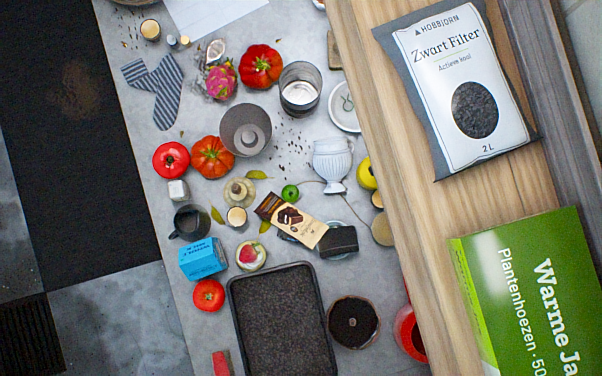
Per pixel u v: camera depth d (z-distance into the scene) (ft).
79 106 9.340
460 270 3.691
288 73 6.041
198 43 6.438
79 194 9.277
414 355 5.871
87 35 9.391
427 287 4.820
